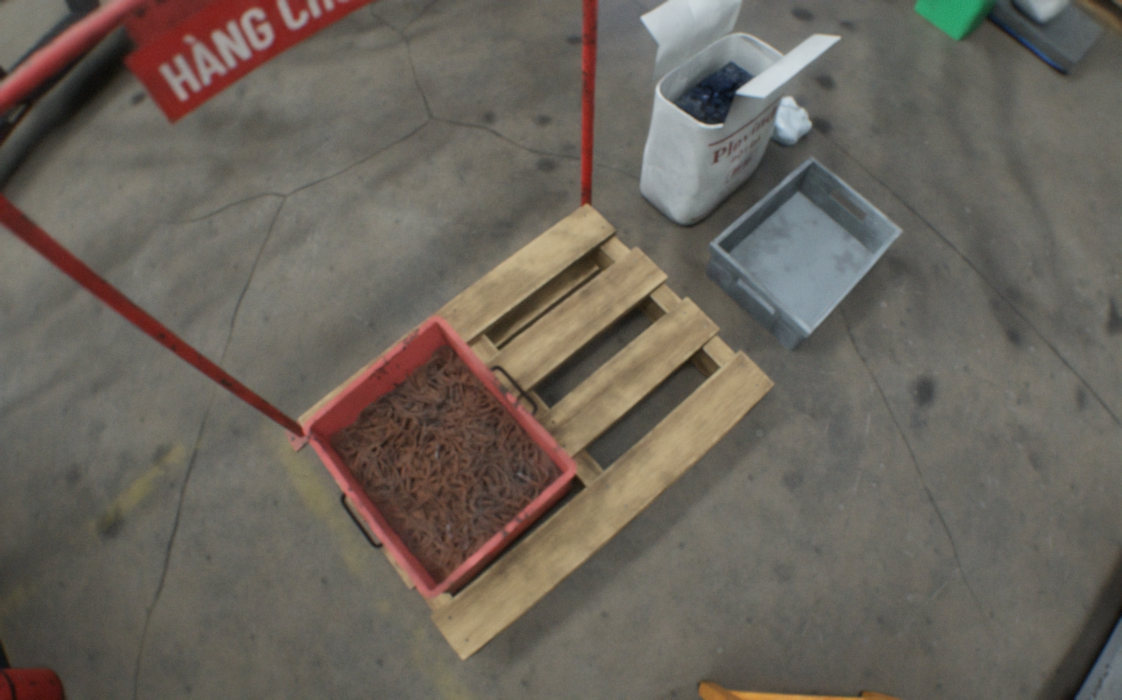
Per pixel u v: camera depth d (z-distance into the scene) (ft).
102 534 3.828
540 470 3.317
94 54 6.133
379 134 5.202
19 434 4.138
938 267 4.588
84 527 3.845
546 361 3.837
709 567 3.749
